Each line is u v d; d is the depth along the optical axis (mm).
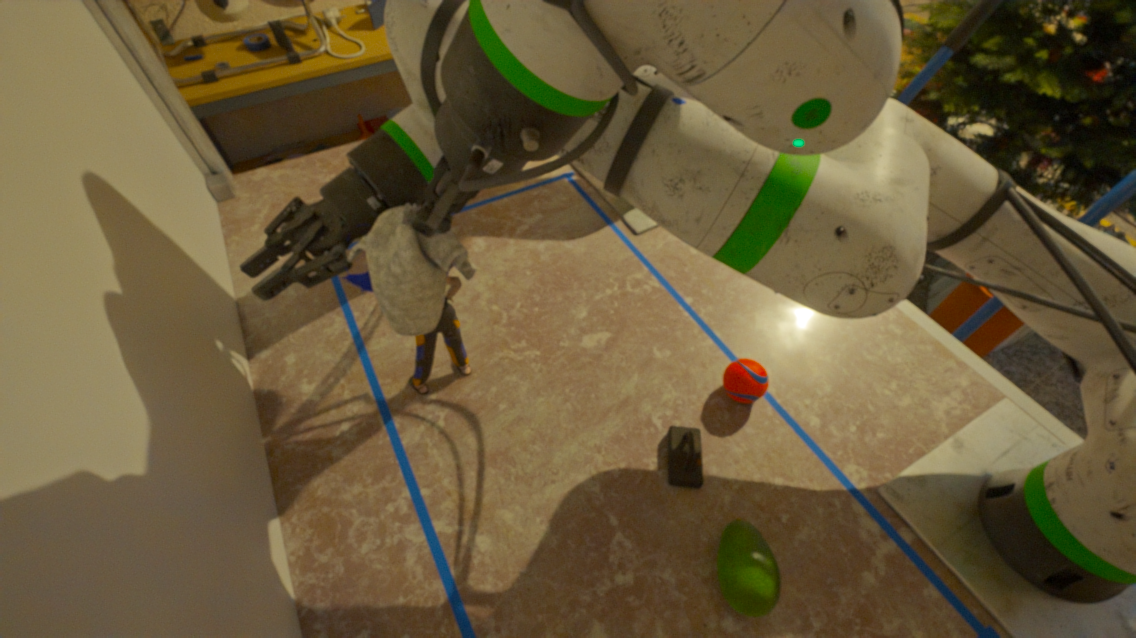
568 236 940
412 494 641
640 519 625
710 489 650
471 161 321
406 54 447
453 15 428
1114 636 547
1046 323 555
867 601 572
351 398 725
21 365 324
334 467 662
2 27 482
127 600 326
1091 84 1192
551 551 601
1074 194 1327
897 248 394
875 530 620
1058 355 1662
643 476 659
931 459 669
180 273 652
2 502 270
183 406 508
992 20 1396
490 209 986
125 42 793
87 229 474
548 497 641
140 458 403
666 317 824
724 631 553
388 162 542
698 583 582
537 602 568
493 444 684
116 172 593
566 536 612
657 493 646
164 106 869
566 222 965
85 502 327
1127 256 510
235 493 537
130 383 435
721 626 556
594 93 287
